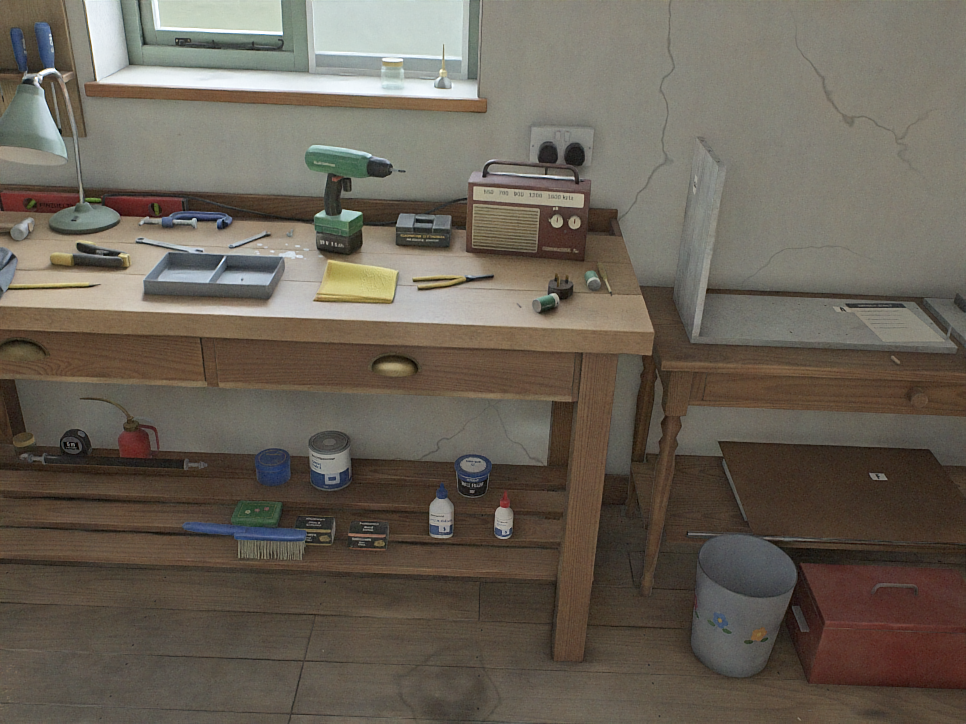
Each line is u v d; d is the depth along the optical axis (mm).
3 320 1728
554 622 2163
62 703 2006
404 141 2234
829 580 2168
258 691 2055
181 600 2297
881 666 2106
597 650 2203
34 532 2196
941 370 2021
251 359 1811
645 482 2473
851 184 2269
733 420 2588
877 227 2320
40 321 1728
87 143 2247
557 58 2140
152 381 1841
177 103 2199
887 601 2112
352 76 2346
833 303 2282
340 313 1738
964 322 2211
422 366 1813
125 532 2520
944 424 2585
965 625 2053
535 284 1896
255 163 2265
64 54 2135
